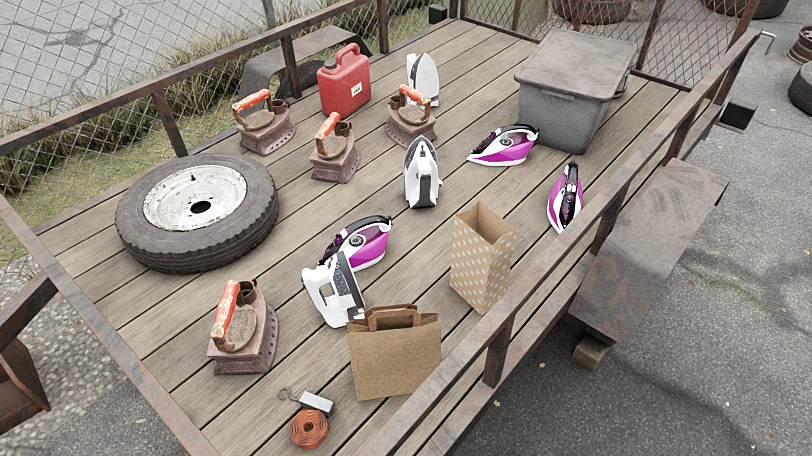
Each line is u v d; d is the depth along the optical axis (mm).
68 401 1770
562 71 1902
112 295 1519
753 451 1614
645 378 1802
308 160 1991
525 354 1360
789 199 2479
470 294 1443
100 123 2824
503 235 1262
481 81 2427
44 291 1575
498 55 2621
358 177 1910
